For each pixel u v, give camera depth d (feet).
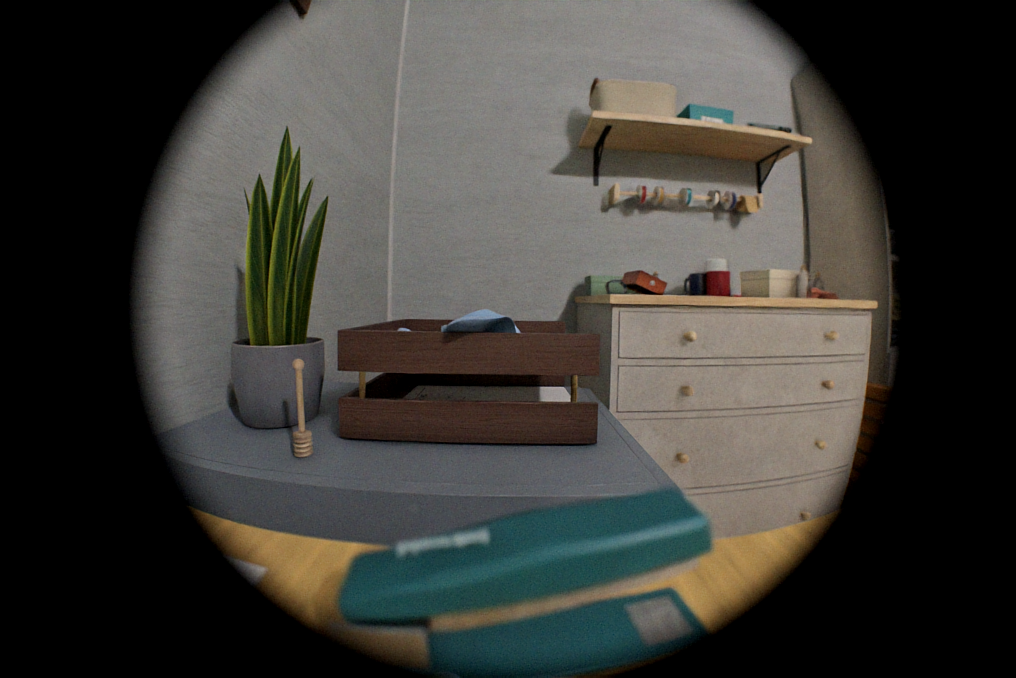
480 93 4.274
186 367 1.373
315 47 2.248
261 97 1.771
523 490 1.006
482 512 0.975
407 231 4.282
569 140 4.301
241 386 1.314
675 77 4.312
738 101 4.330
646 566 0.339
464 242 4.296
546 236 4.311
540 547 0.333
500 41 4.268
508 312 4.316
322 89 2.438
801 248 4.370
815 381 2.850
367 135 3.370
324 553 0.528
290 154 1.450
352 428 1.312
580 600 0.350
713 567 0.504
